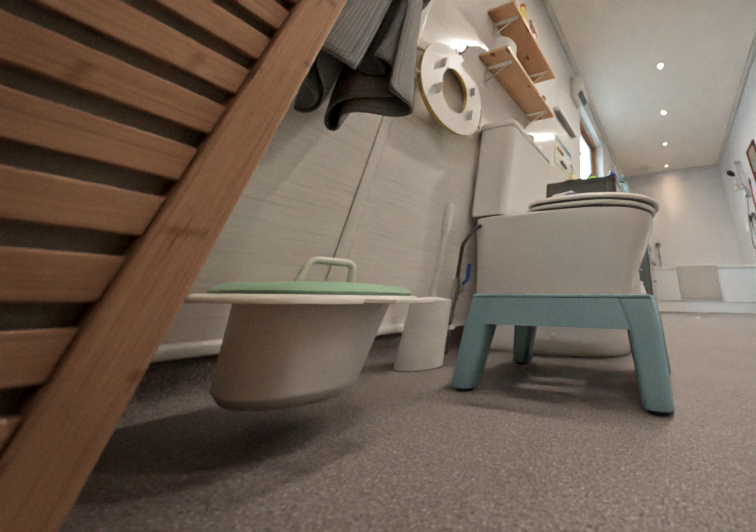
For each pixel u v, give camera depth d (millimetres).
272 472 242
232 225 451
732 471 249
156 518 191
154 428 321
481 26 1270
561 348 759
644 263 3420
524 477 238
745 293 3433
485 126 1115
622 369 612
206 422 337
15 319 135
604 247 807
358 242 631
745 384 510
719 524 190
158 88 176
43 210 138
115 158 159
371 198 674
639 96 3234
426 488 224
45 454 128
